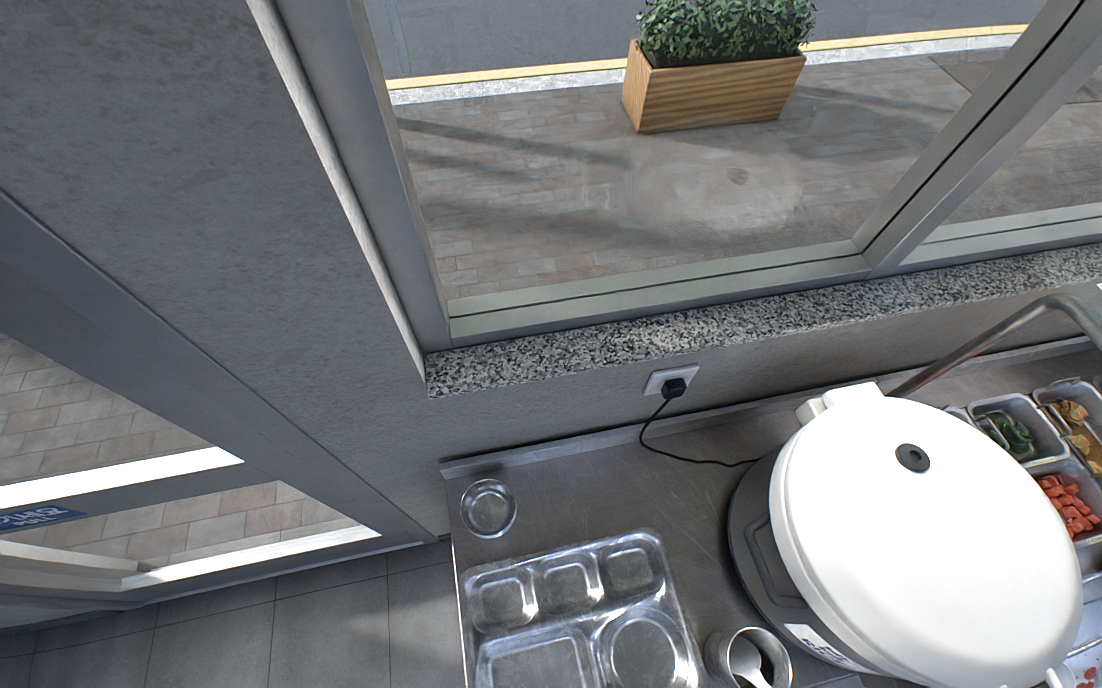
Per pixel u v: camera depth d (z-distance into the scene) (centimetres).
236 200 36.2
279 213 38.1
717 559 94.6
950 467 70.1
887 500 67.4
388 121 40.5
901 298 79.0
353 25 32.4
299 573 170.9
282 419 67.7
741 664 80.2
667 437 107.9
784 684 73.4
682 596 91.0
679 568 93.6
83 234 35.9
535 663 84.0
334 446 81.0
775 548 75.4
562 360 71.1
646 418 103.8
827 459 71.5
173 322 46.3
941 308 85.4
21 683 151.3
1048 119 55.5
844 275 78.2
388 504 118.3
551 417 90.9
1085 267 83.8
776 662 77.5
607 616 85.3
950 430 74.3
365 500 111.1
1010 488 69.3
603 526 97.4
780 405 107.2
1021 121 54.8
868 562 63.8
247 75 28.9
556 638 85.8
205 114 30.4
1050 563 64.1
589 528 97.2
